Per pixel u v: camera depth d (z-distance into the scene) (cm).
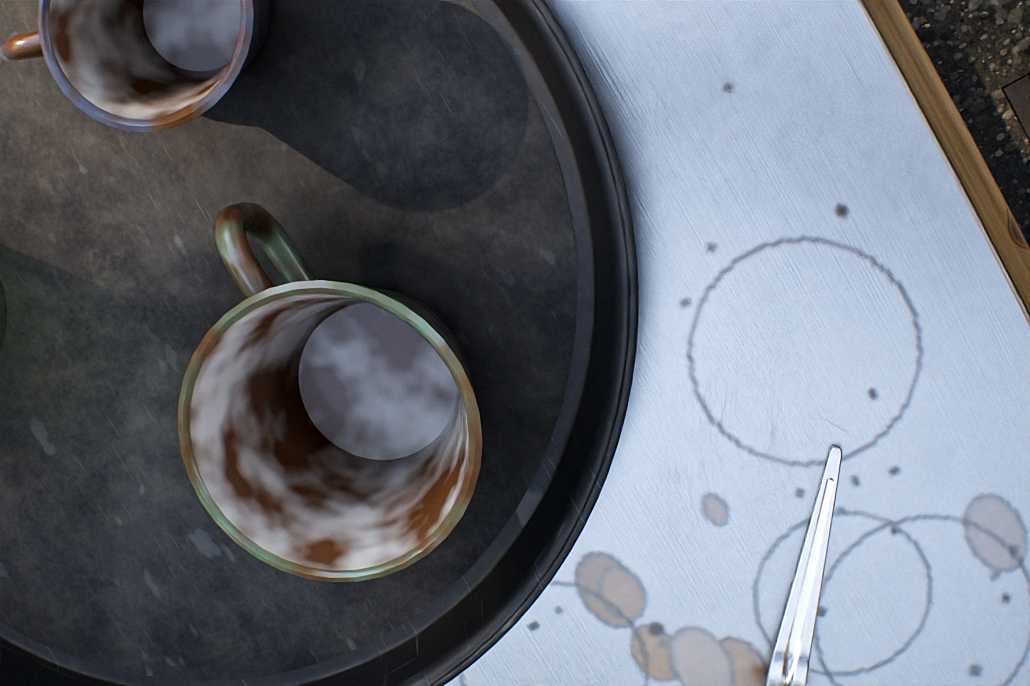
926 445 48.6
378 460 50.1
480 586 50.9
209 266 50.2
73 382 51.7
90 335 51.3
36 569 53.4
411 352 49.3
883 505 49.1
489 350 49.5
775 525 49.8
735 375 49.0
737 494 49.7
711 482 49.8
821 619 50.2
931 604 49.6
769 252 48.1
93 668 53.9
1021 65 122.2
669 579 50.6
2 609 53.9
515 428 49.9
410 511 46.5
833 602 50.0
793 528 49.7
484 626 49.4
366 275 49.6
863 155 47.1
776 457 49.3
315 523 46.7
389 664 51.4
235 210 45.0
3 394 52.2
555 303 48.9
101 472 52.2
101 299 51.0
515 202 48.4
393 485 48.5
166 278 50.5
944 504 48.9
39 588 53.5
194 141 49.5
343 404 49.9
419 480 47.9
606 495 50.3
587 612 51.2
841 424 48.8
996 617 49.3
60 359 51.6
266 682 53.0
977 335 47.7
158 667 53.4
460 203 48.7
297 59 48.5
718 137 47.6
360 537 46.2
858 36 46.4
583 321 48.9
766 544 49.9
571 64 45.4
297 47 48.4
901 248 47.5
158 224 50.2
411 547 44.4
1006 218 52.7
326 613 52.1
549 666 51.8
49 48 44.1
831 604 50.0
